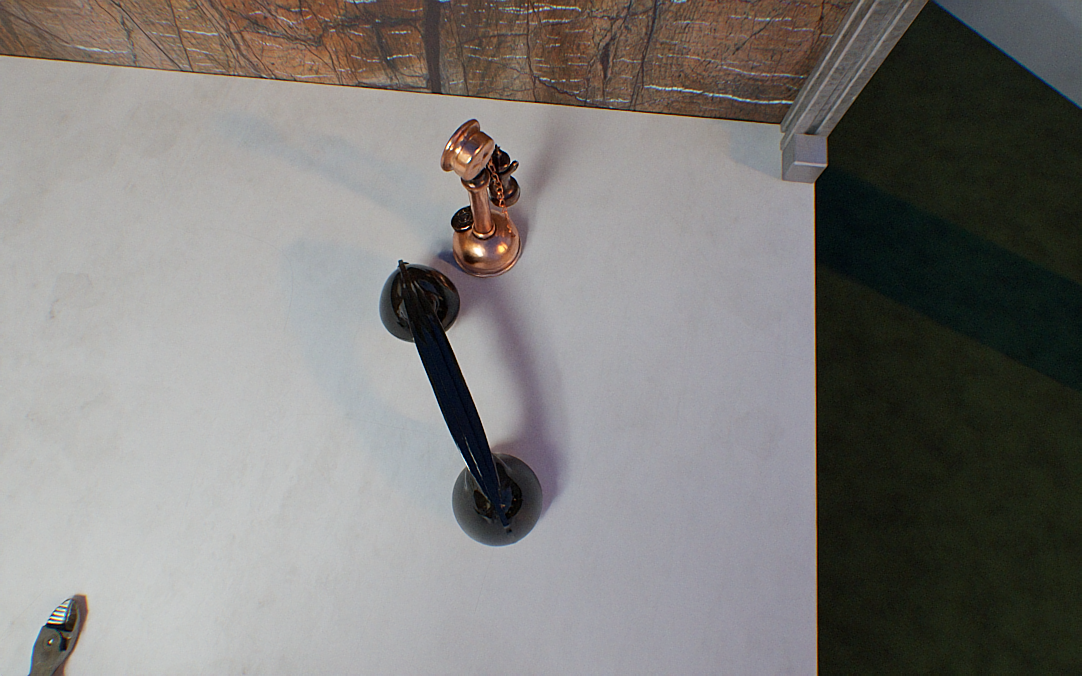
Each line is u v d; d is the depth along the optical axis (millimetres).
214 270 511
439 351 390
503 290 492
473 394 467
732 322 475
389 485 449
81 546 446
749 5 421
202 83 572
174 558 440
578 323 480
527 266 498
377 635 418
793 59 460
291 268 508
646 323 478
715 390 459
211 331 494
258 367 482
